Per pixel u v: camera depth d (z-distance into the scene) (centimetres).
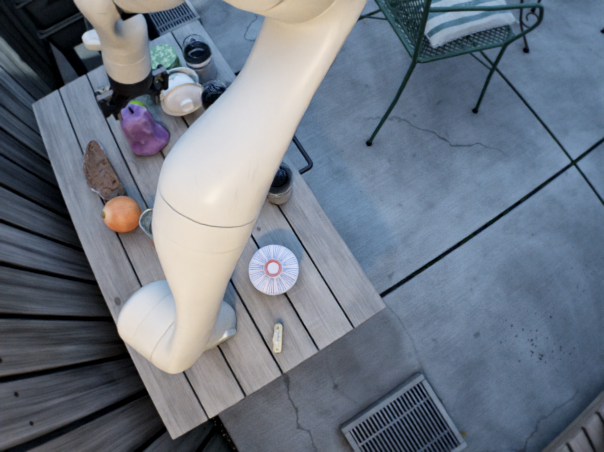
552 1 174.5
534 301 128.3
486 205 138.6
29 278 64.6
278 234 75.9
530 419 116.2
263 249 67.0
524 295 128.9
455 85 154.4
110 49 44.7
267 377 67.9
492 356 122.5
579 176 143.7
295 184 79.2
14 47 115.5
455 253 132.9
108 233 75.0
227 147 24.6
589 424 93.9
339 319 71.3
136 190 77.9
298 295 72.4
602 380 119.9
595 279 131.1
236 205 26.3
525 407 117.4
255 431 114.2
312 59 22.3
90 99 84.4
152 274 72.9
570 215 138.5
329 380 119.4
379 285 128.9
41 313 62.8
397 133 146.6
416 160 143.3
